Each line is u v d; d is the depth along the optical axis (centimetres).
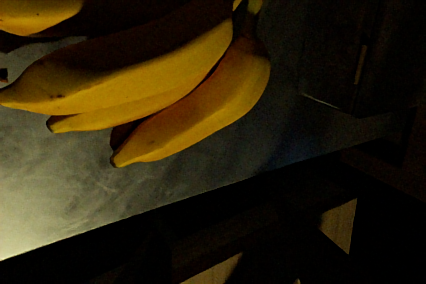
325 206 39.2
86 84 18.2
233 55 23.8
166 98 23.3
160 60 18.8
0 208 23.6
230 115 24.8
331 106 30.4
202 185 31.8
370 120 41.4
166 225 105.0
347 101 28.9
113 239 146.5
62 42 21.9
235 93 23.7
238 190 174.3
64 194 25.4
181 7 20.2
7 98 19.2
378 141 49.3
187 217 163.2
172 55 19.0
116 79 18.4
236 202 176.6
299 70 32.8
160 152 24.8
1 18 17.6
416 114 42.5
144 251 9.6
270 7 28.7
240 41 24.0
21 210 24.3
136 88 19.4
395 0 25.3
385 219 218.8
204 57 20.5
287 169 46.1
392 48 27.2
